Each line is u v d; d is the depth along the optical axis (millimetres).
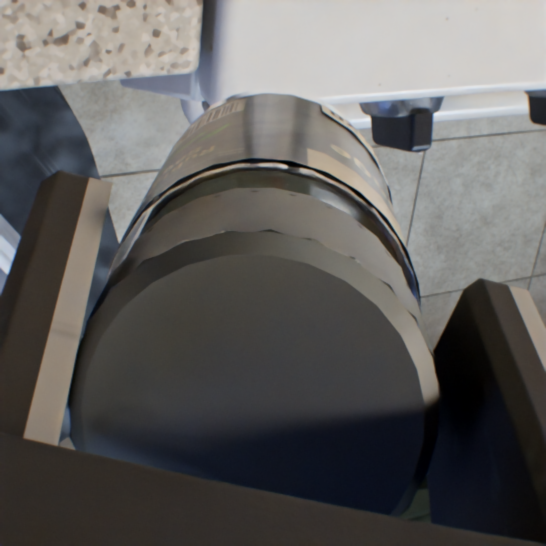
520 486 108
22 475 69
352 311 114
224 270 113
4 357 94
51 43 353
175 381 117
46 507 67
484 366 126
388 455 119
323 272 113
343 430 119
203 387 117
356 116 618
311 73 399
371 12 396
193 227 119
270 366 116
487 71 435
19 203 1226
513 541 77
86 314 1328
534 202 1841
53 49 355
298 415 118
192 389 118
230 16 373
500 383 120
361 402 118
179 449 120
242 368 117
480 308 134
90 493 69
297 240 114
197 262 113
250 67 387
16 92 1150
